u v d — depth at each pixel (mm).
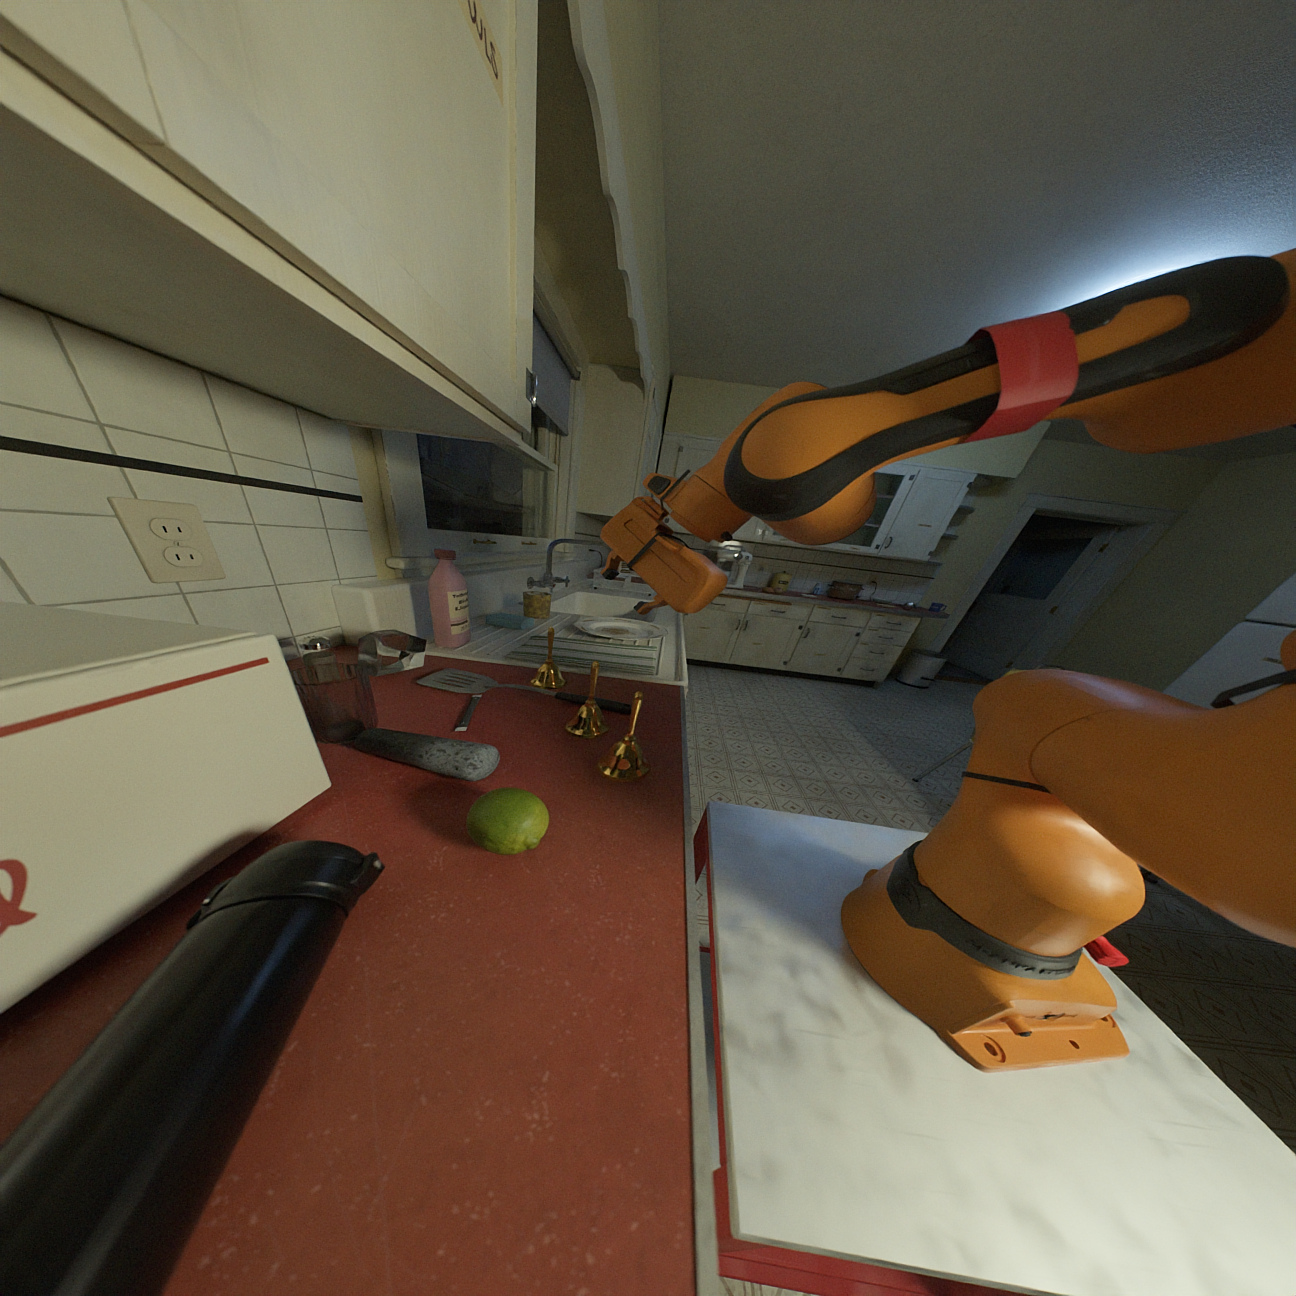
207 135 169
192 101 162
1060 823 265
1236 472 2578
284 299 237
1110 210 1038
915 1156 233
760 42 788
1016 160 946
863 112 886
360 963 200
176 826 206
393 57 249
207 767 215
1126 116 834
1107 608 3155
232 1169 134
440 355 339
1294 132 826
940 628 3379
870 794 1619
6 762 145
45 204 183
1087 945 282
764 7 737
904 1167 228
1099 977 300
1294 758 156
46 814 158
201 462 419
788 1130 237
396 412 480
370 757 368
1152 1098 274
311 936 176
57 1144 107
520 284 441
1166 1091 279
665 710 557
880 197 1081
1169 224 1056
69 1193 100
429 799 323
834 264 1339
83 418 333
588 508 1913
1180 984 961
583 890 257
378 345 296
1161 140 869
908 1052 283
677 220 1239
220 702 215
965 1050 283
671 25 779
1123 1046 298
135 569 386
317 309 247
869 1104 253
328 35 211
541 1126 153
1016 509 2856
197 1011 138
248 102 185
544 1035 181
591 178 787
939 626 3370
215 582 457
